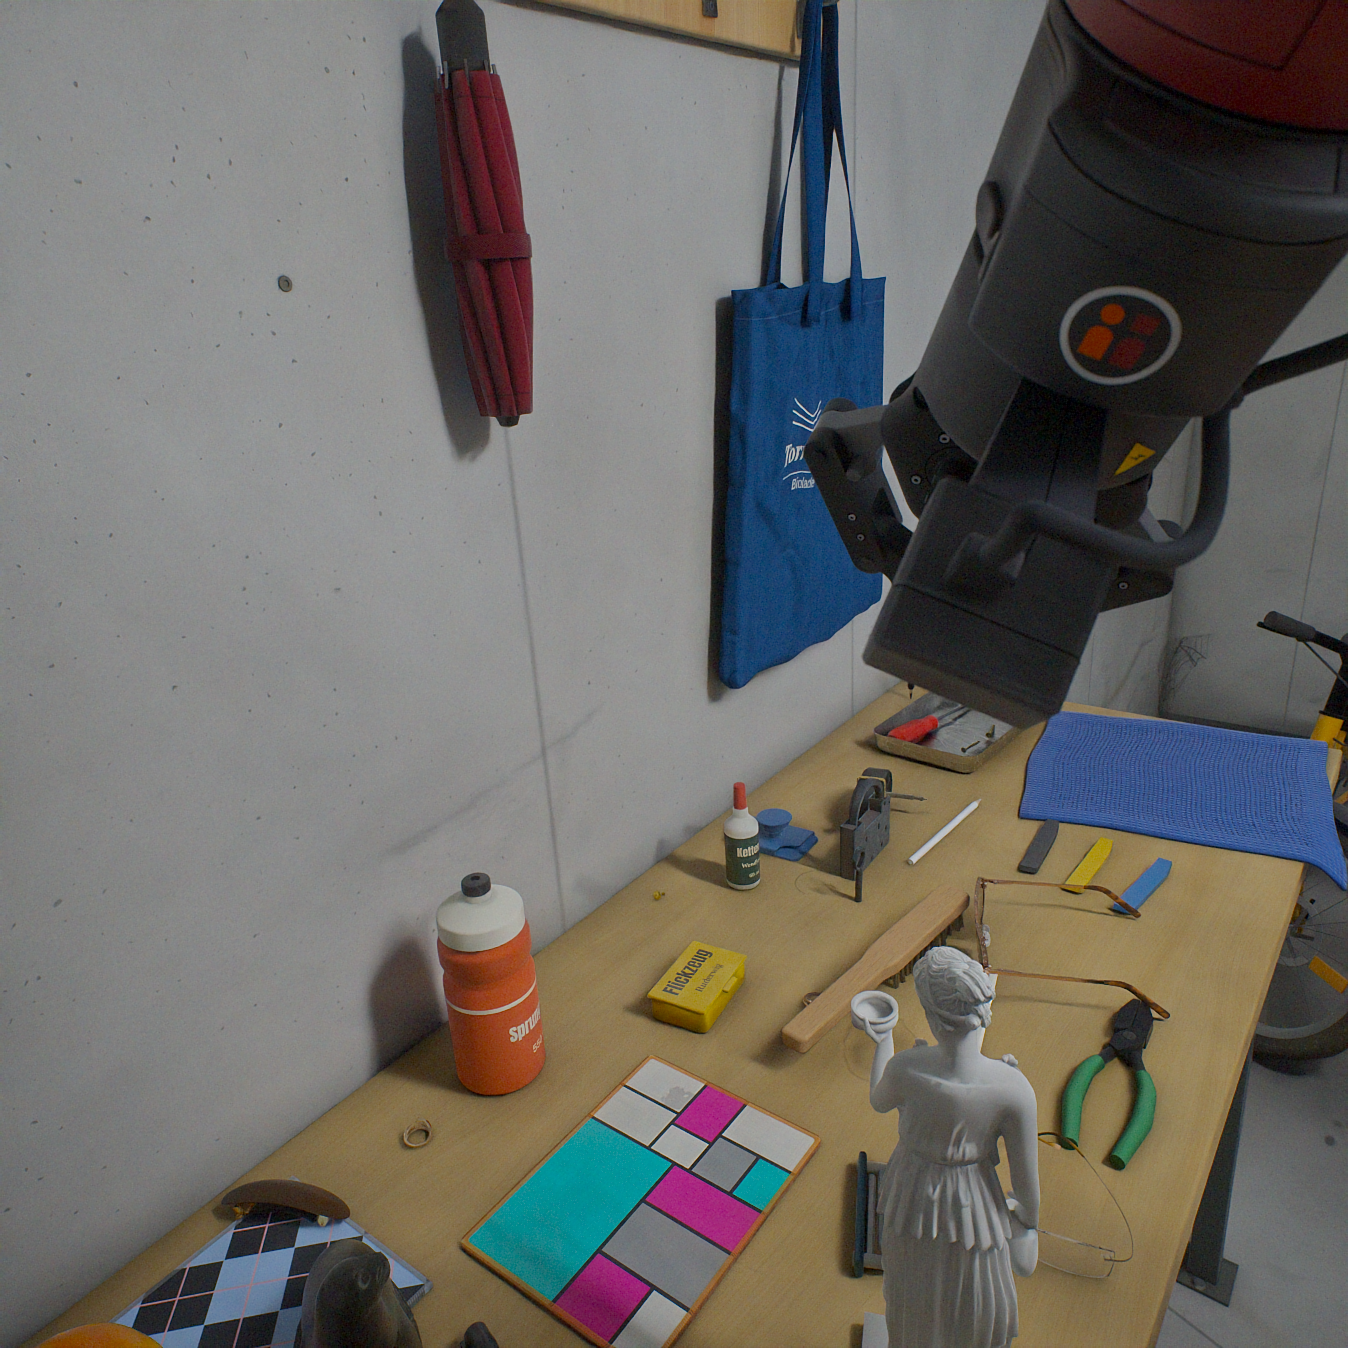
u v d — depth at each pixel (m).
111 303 0.610
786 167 1.138
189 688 0.686
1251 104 0.197
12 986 0.630
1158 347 0.213
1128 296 0.206
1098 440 0.250
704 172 1.026
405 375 0.781
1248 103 0.197
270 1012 0.780
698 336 1.062
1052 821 1.165
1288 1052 1.929
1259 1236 1.671
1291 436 2.866
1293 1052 1.921
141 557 0.647
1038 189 0.207
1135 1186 0.722
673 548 1.088
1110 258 0.203
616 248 0.943
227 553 0.691
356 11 0.703
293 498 0.723
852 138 1.238
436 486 0.822
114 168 0.600
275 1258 0.706
